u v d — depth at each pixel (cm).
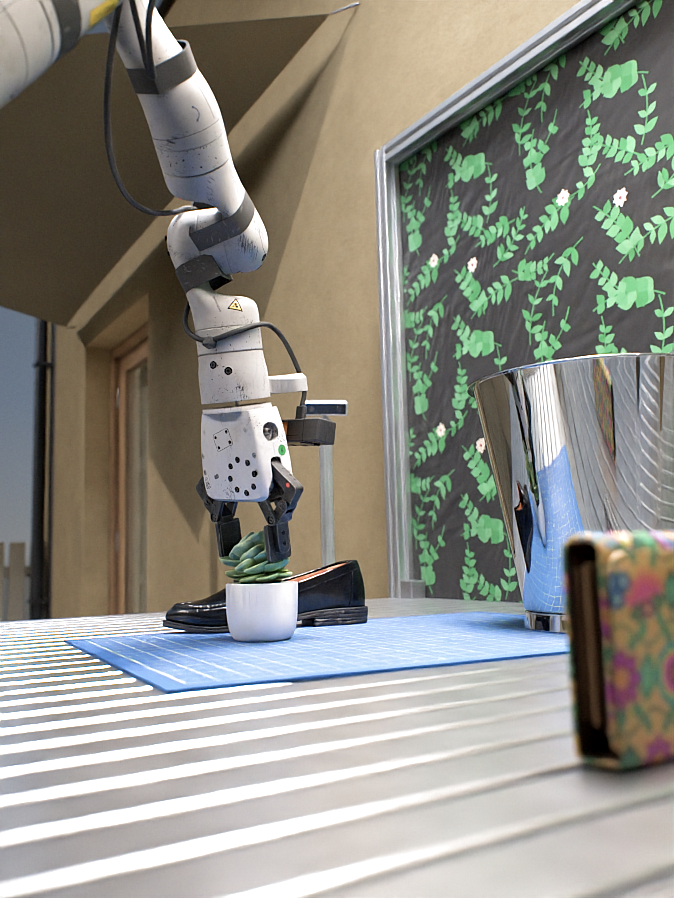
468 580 160.8
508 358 154.2
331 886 24.9
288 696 57.7
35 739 45.3
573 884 24.0
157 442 357.0
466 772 36.3
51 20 55.8
